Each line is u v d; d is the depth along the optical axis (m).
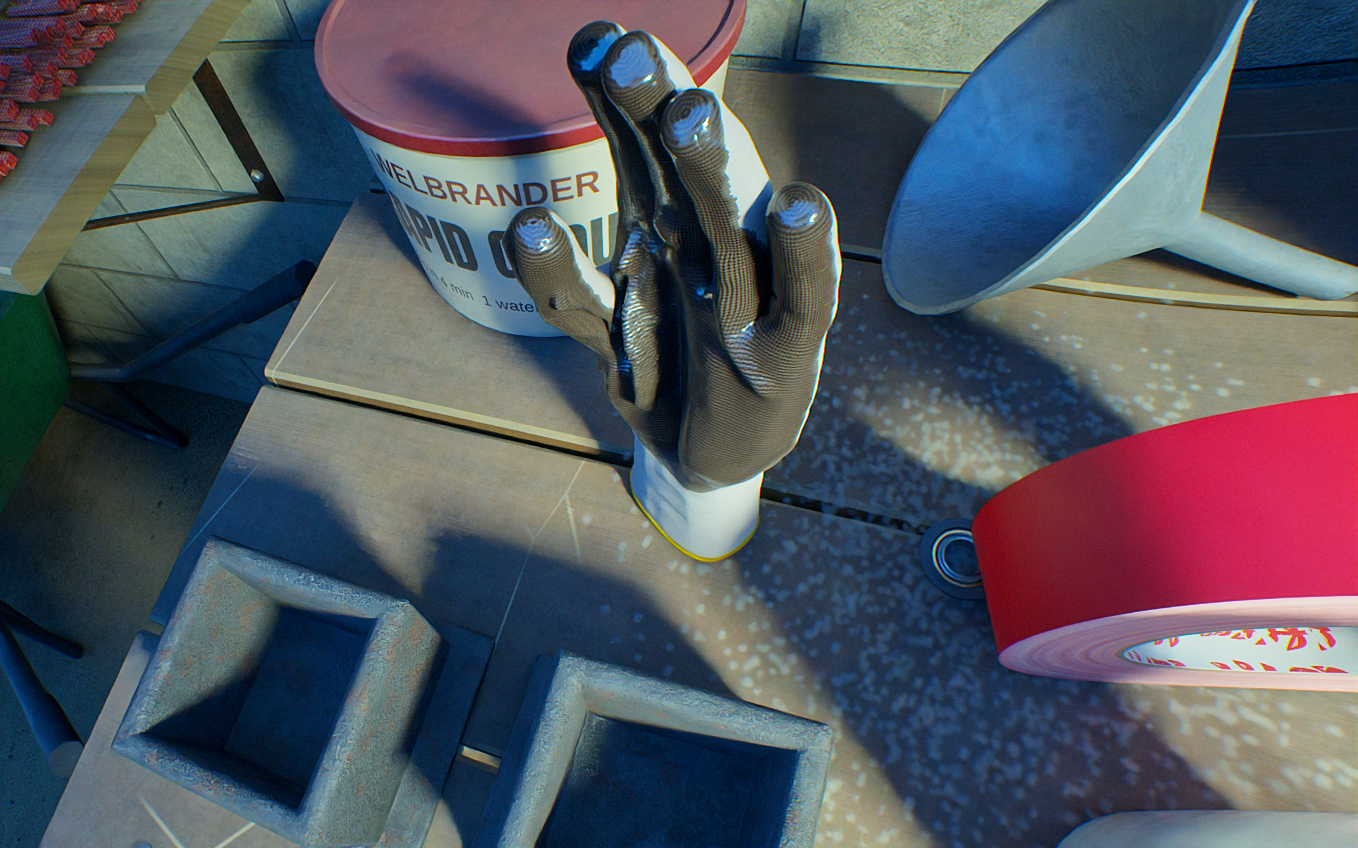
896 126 0.416
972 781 0.266
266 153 0.787
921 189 0.375
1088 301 0.339
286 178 0.816
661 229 0.193
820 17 0.445
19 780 1.282
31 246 0.450
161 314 1.284
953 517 0.305
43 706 0.704
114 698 0.371
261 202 0.875
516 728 0.313
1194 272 0.333
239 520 0.401
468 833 0.304
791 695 0.298
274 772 0.323
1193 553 0.176
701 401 0.227
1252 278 0.308
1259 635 0.233
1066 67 0.316
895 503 0.321
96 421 1.624
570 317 0.234
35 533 1.526
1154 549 0.183
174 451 1.531
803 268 0.163
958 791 0.266
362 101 0.301
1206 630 0.193
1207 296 0.328
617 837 0.280
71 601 1.428
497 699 0.328
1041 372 0.329
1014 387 0.330
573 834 0.284
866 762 0.279
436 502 0.379
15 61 0.470
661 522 0.335
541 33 0.295
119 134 0.491
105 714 0.368
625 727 0.298
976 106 0.352
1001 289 0.275
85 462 1.578
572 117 0.268
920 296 0.343
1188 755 0.253
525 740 0.310
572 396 0.386
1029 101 0.334
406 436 0.400
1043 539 0.212
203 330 0.968
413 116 0.288
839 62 0.467
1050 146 0.333
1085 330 0.333
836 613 0.308
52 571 1.472
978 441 0.323
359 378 0.423
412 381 0.414
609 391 0.266
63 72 0.507
